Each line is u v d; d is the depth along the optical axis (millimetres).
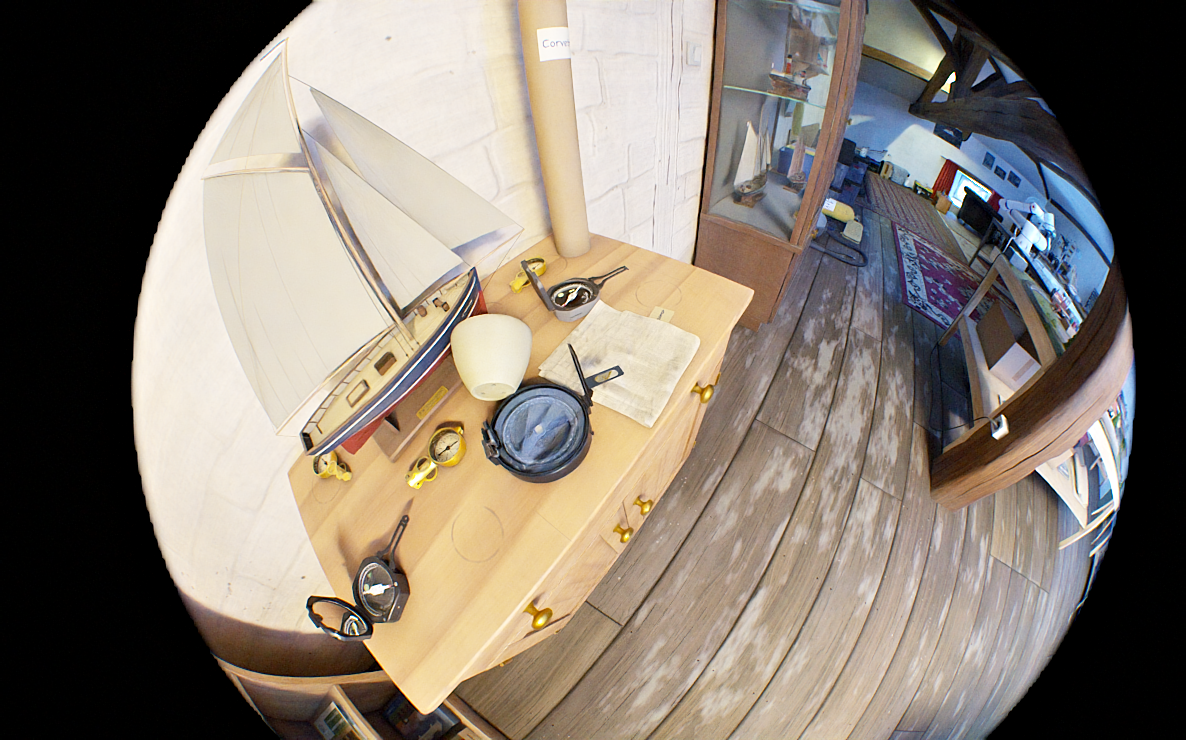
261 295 148
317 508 263
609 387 363
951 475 829
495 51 274
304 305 196
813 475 1037
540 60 252
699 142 902
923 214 3005
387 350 312
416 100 244
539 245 566
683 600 822
